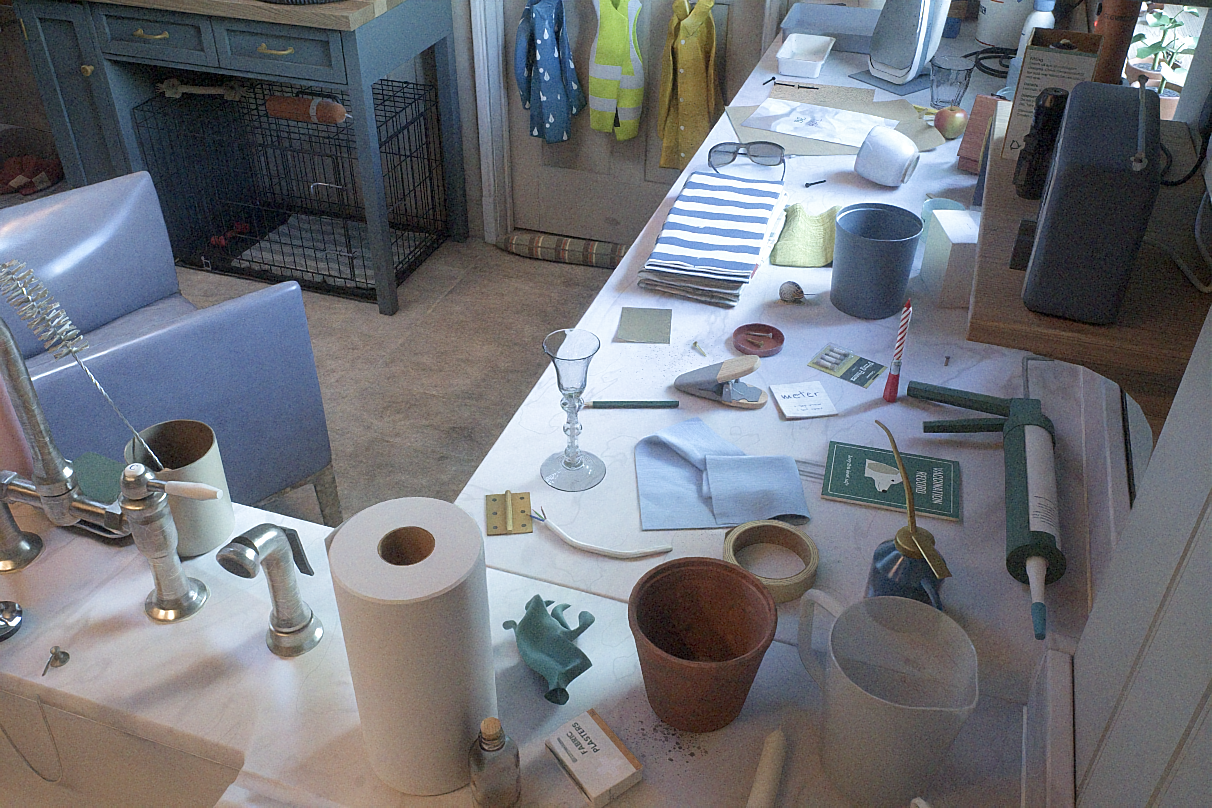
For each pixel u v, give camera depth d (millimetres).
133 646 988
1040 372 1362
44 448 955
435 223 3519
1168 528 685
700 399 1311
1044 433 1175
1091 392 1265
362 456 2683
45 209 2200
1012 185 1014
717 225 1603
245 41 2874
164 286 2434
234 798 859
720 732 913
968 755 895
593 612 1024
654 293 1522
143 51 2991
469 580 756
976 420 1230
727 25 3086
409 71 3384
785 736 910
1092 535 1094
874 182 1834
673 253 1531
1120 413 1164
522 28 3225
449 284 3394
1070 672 873
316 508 2522
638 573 1067
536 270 3472
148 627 1007
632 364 1373
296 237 3615
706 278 1502
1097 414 1200
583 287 3382
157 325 1821
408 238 3360
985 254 900
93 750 1005
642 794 864
